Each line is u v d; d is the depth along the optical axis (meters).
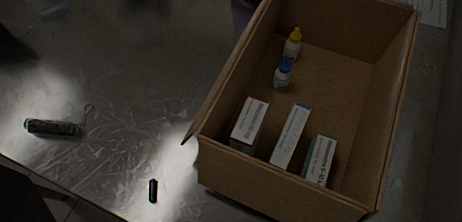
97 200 0.413
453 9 0.616
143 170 0.432
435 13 0.561
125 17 0.578
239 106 0.473
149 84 0.502
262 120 0.361
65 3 0.601
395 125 0.313
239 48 0.368
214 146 0.307
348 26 0.459
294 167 0.424
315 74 0.498
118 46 0.544
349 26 0.458
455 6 0.612
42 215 0.900
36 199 0.946
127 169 0.433
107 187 0.421
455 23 0.580
